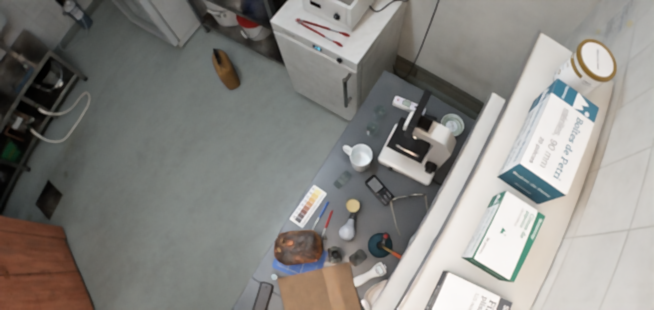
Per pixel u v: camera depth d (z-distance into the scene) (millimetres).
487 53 1715
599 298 409
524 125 625
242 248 2164
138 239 2159
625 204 459
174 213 2205
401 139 1216
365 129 1400
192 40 2511
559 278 540
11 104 1856
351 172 1360
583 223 558
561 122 541
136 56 2483
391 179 1356
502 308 536
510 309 568
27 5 1951
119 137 2324
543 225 602
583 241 528
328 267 1271
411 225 1317
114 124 2347
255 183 2260
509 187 617
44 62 1965
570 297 478
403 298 568
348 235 1248
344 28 1552
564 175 520
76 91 2415
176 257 2140
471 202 610
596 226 512
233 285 2110
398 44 2065
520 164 526
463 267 585
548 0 1203
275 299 1248
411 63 2215
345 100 1806
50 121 2353
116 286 2079
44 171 2254
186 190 2242
